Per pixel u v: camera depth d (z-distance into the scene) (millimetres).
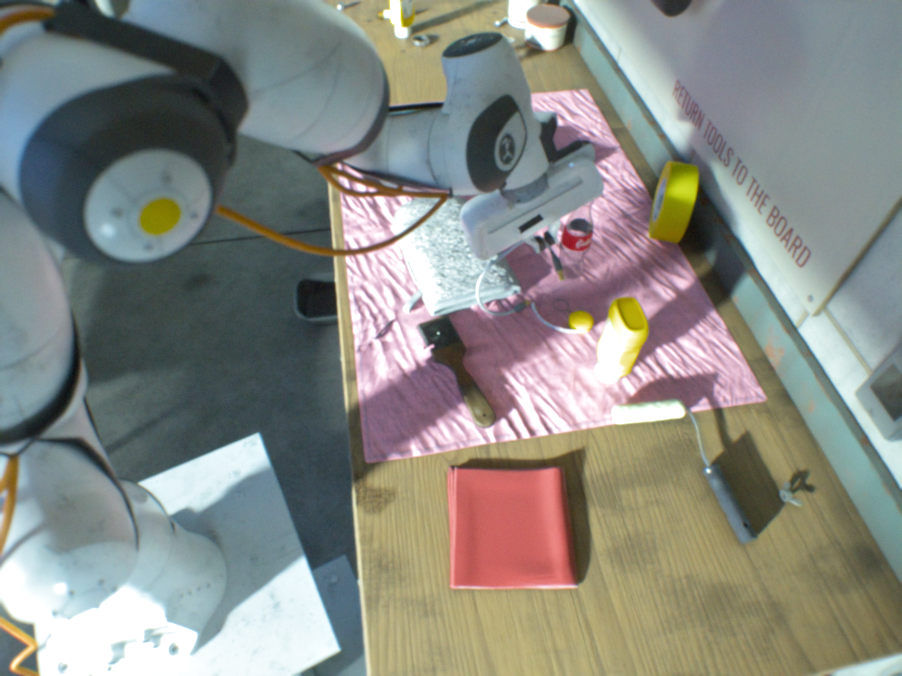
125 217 304
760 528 791
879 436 783
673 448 863
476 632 708
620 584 745
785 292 934
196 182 326
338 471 1772
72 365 423
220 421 1869
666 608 727
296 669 719
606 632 710
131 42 331
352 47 424
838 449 831
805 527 792
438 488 820
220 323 2110
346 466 1783
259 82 377
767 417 897
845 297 813
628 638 706
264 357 2023
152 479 867
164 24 342
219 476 872
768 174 916
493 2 1759
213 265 2285
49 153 284
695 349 973
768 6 864
